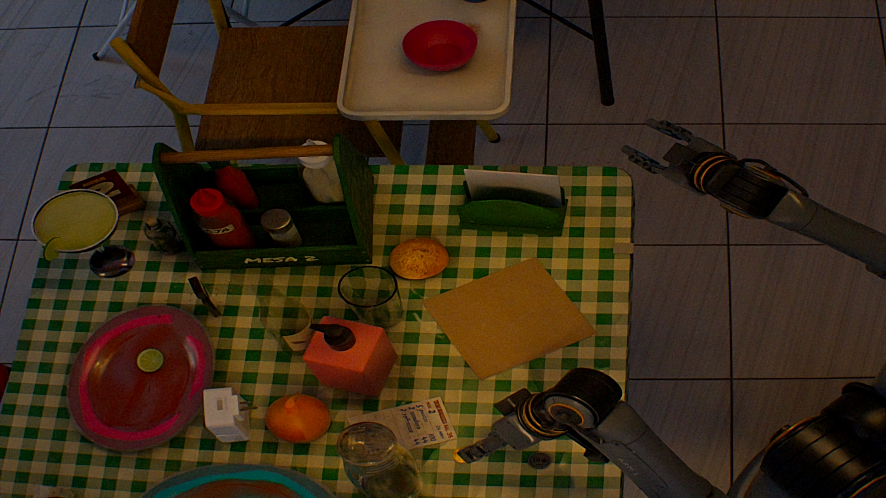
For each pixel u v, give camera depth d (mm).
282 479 1772
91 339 1916
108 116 3071
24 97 3128
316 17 3179
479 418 1816
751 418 2521
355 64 2152
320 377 1824
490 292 1923
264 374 1882
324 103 2129
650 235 2769
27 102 3119
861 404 1329
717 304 2666
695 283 2697
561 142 2918
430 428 1813
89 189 1895
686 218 2783
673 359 2608
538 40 3080
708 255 2730
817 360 2575
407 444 1802
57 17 3262
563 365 1850
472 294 1923
